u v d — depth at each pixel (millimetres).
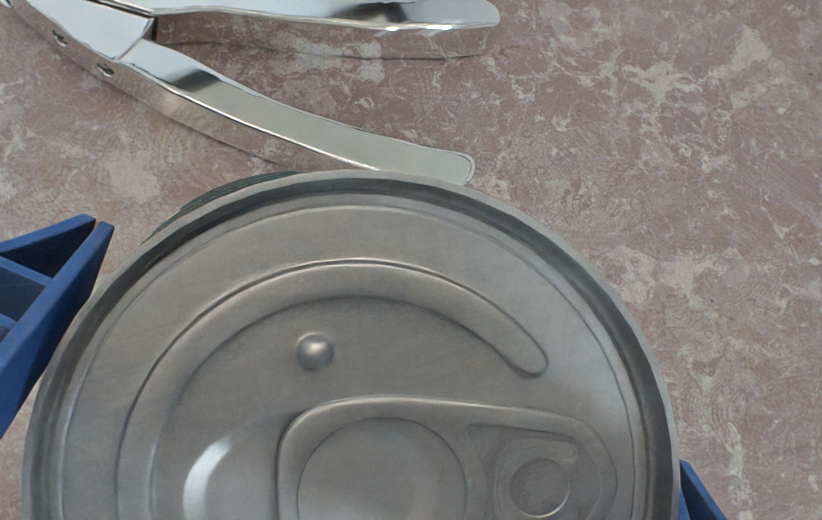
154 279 134
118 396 134
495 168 522
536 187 522
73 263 139
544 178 525
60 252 147
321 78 522
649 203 530
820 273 535
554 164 528
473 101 532
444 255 138
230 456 137
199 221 134
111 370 134
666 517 140
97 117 495
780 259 533
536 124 534
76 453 134
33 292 132
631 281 514
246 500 137
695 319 514
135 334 134
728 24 577
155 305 134
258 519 138
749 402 504
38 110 491
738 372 508
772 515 487
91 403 134
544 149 530
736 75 566
